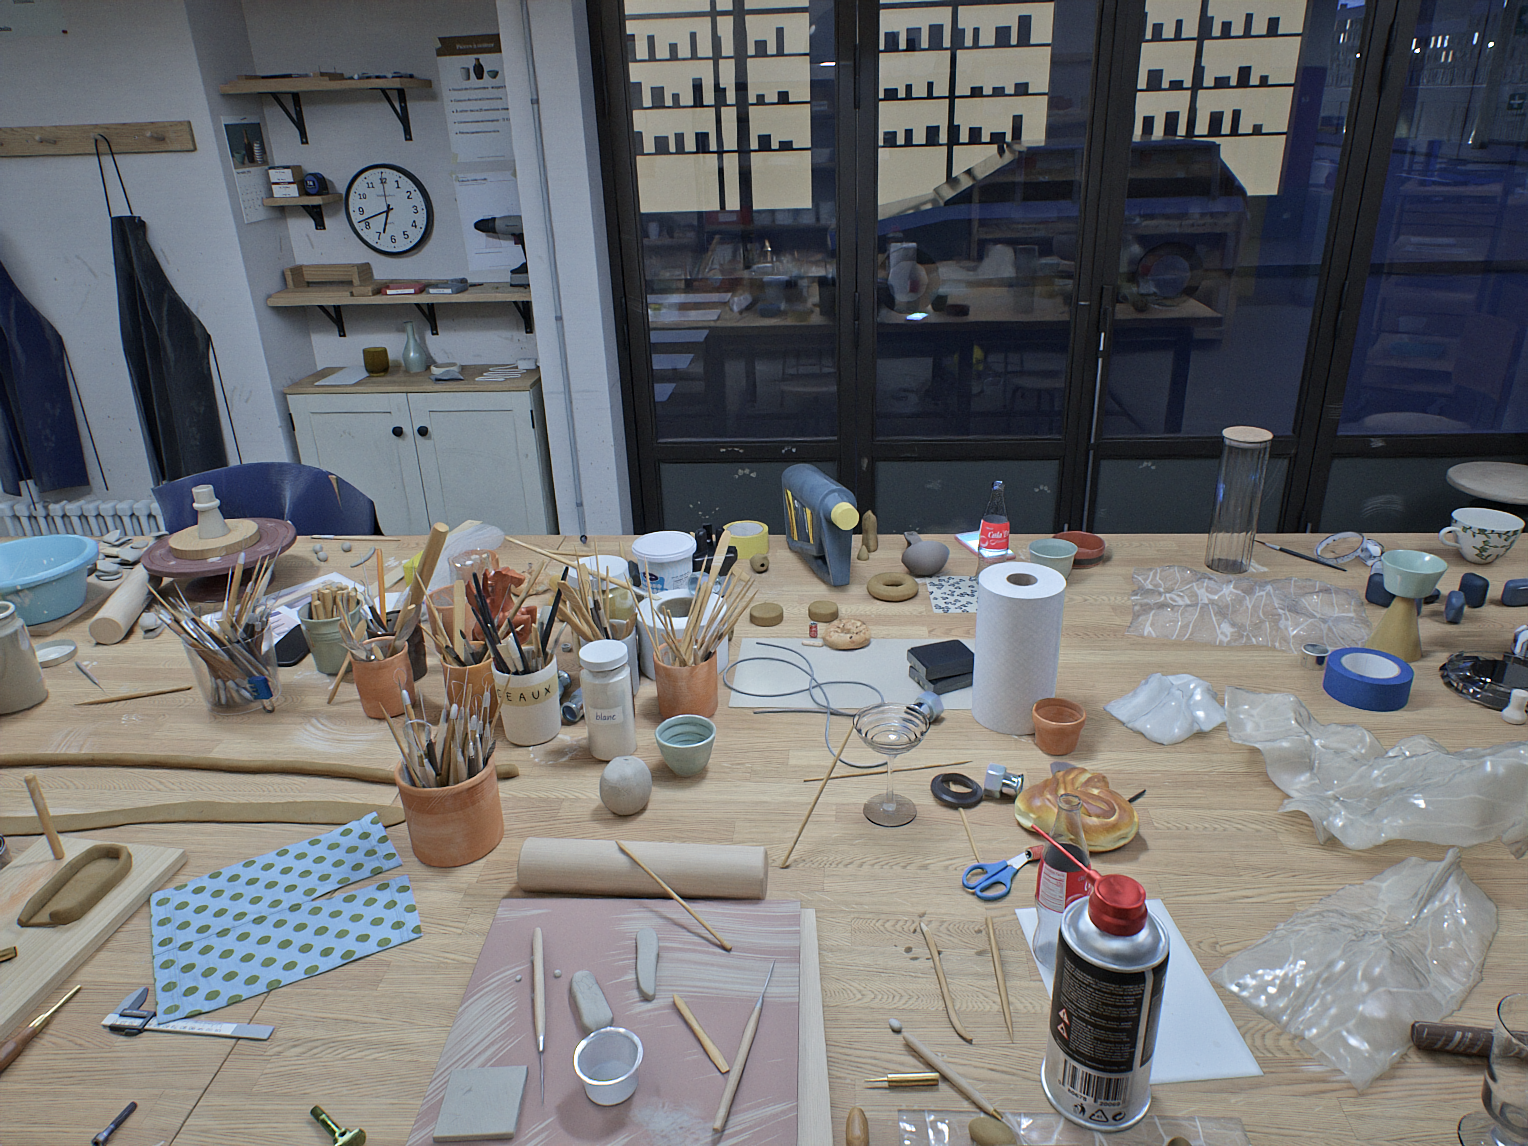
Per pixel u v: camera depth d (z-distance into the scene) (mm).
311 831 1432
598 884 1267
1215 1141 968
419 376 3451
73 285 3277
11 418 3461
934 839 1374
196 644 1654
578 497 3421
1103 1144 969
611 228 3251
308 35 3221
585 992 1109
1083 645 1839
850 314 3308
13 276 3280
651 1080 1025
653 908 1244
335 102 3294
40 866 1355
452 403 3344
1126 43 2948
